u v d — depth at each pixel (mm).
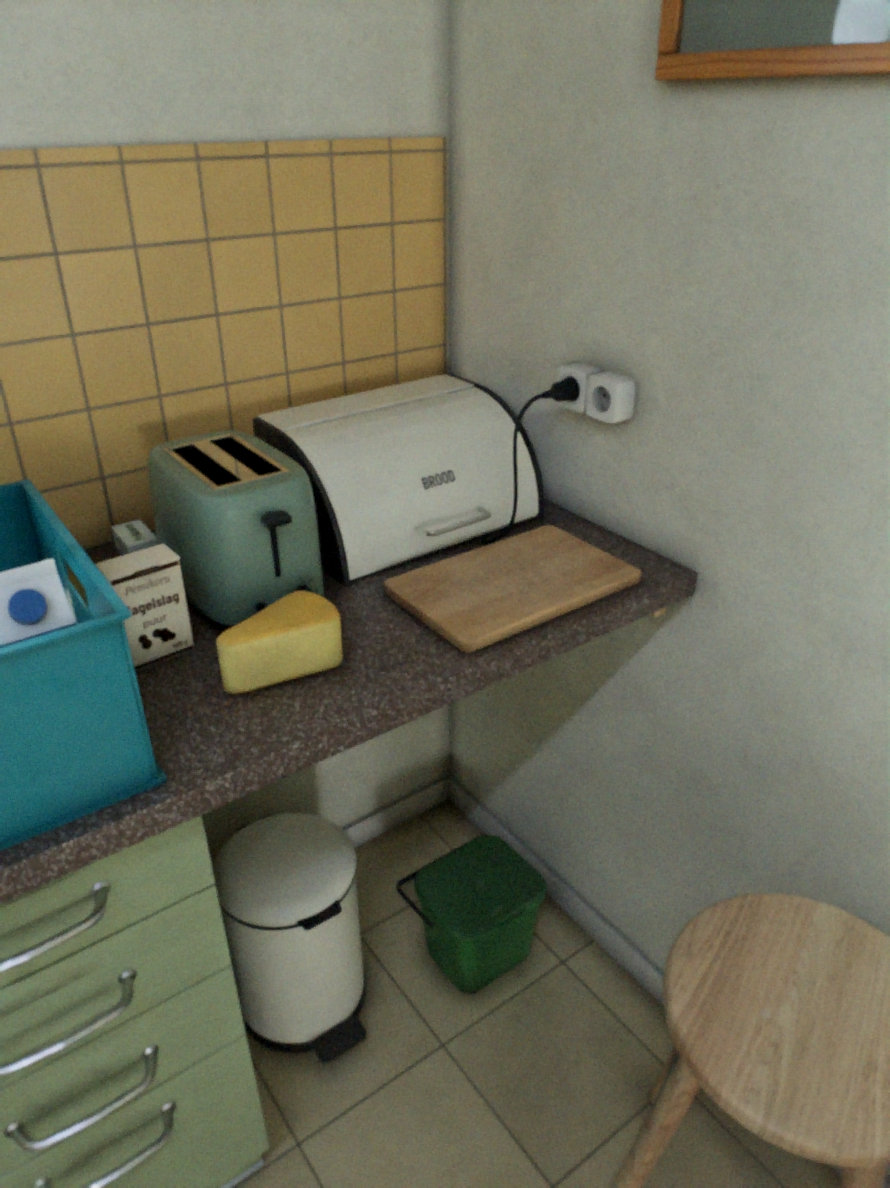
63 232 1125
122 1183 1088
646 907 1590
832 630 1088
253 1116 1198
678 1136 1409
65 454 1242
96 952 909
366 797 1948
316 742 923
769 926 1046
